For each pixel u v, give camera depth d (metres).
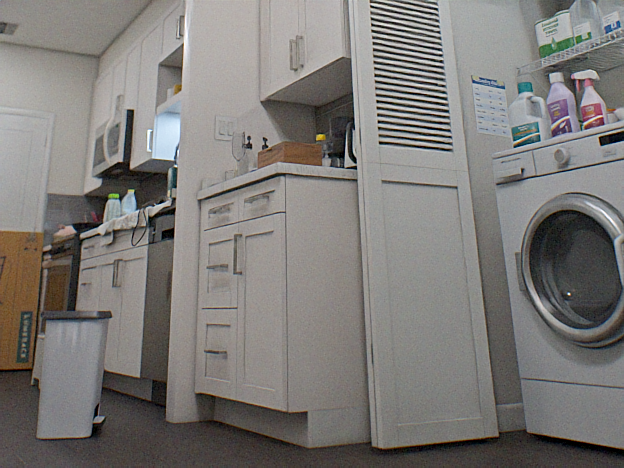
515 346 2.748
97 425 2.585
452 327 2.465
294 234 2.545
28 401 3.564
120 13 5.905
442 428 2.301
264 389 2.425
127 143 5.332
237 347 2.650
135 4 5.734
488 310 2.748
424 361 2.368
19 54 6.536
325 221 2.625
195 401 2.901
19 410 3.238
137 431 2.645
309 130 3.637
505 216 2.695
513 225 2.653
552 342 2.411
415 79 2.792
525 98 2.830
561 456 2.136
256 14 3.739
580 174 2.438
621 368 2.179
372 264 2.403
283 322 2.409
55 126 6.458
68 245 4.977
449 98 2.833
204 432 2.611
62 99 6.577
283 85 3.357
